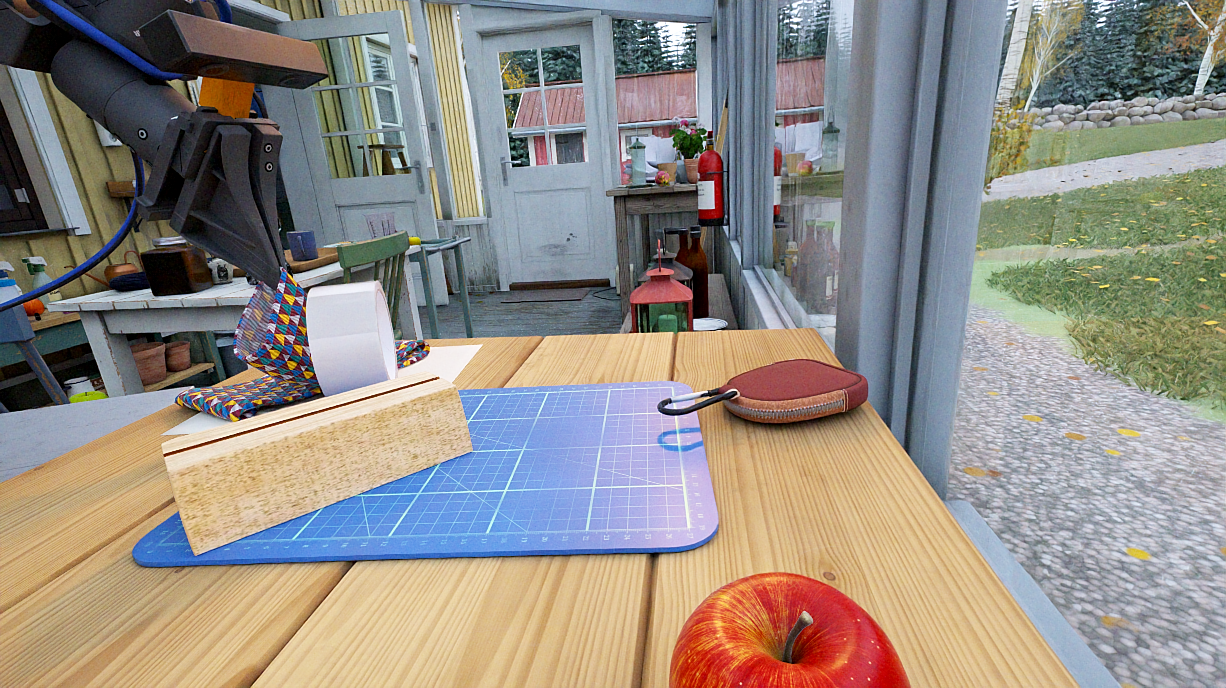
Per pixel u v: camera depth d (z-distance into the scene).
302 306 0.484
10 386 2.428
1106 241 4.633
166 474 0.390
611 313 3.944
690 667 0.154
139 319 1.494
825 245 6.116
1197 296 3.091
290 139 4.331
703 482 0.326
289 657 0.231
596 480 0.336
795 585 0.172
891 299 0.531
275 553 0.291
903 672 0.152
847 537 0.277
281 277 0.474
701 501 0.308
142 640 0.246
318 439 0.324
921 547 0.267
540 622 0.238
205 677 0.225
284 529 0.311
